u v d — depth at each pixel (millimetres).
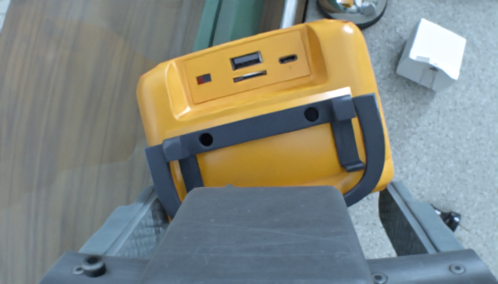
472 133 349
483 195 345
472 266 71
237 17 302
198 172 150
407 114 368
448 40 292
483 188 345
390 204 144
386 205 150
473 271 69
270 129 141
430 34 296
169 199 146
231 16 296
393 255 370
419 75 334
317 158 144
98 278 77
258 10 361
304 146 144
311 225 56
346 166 135
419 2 361
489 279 65
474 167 348
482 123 345
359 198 135
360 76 139
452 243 102
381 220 160
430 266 74
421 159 364
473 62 347
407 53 307
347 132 140
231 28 296
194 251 50
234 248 51
